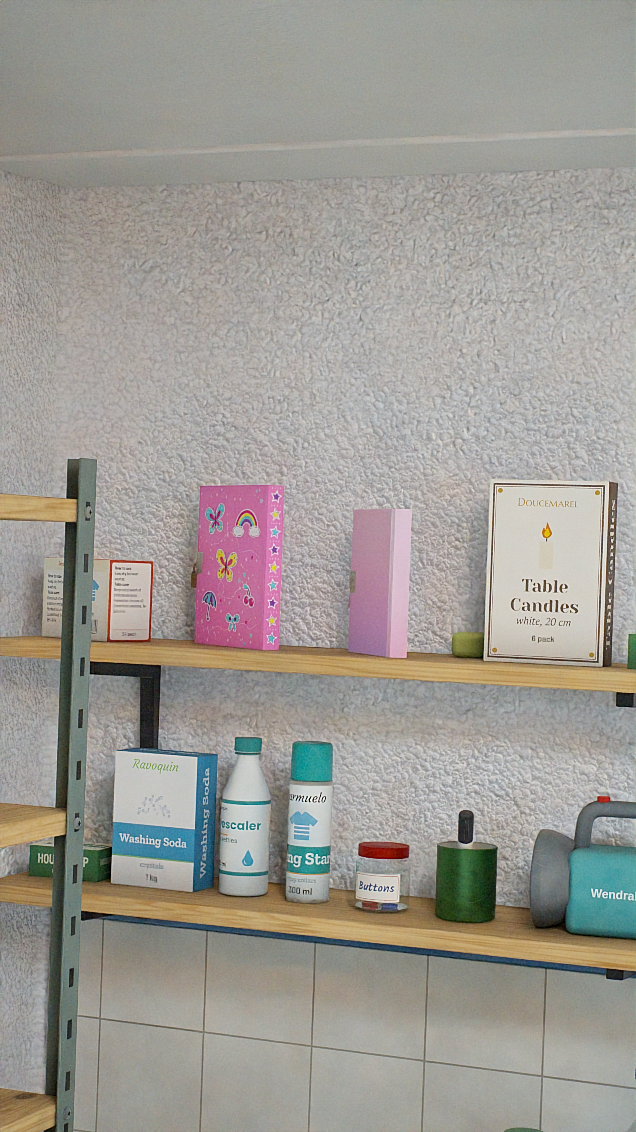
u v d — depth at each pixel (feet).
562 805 8.684
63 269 9.583
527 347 8.759
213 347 9.306
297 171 8.993
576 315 8.679
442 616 8.890
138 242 9.449
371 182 9.027
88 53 6.973
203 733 9.302
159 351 9.405
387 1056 8.919
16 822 6.642
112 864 8.933
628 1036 8.529
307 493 9.129
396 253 8.983
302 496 9.138
